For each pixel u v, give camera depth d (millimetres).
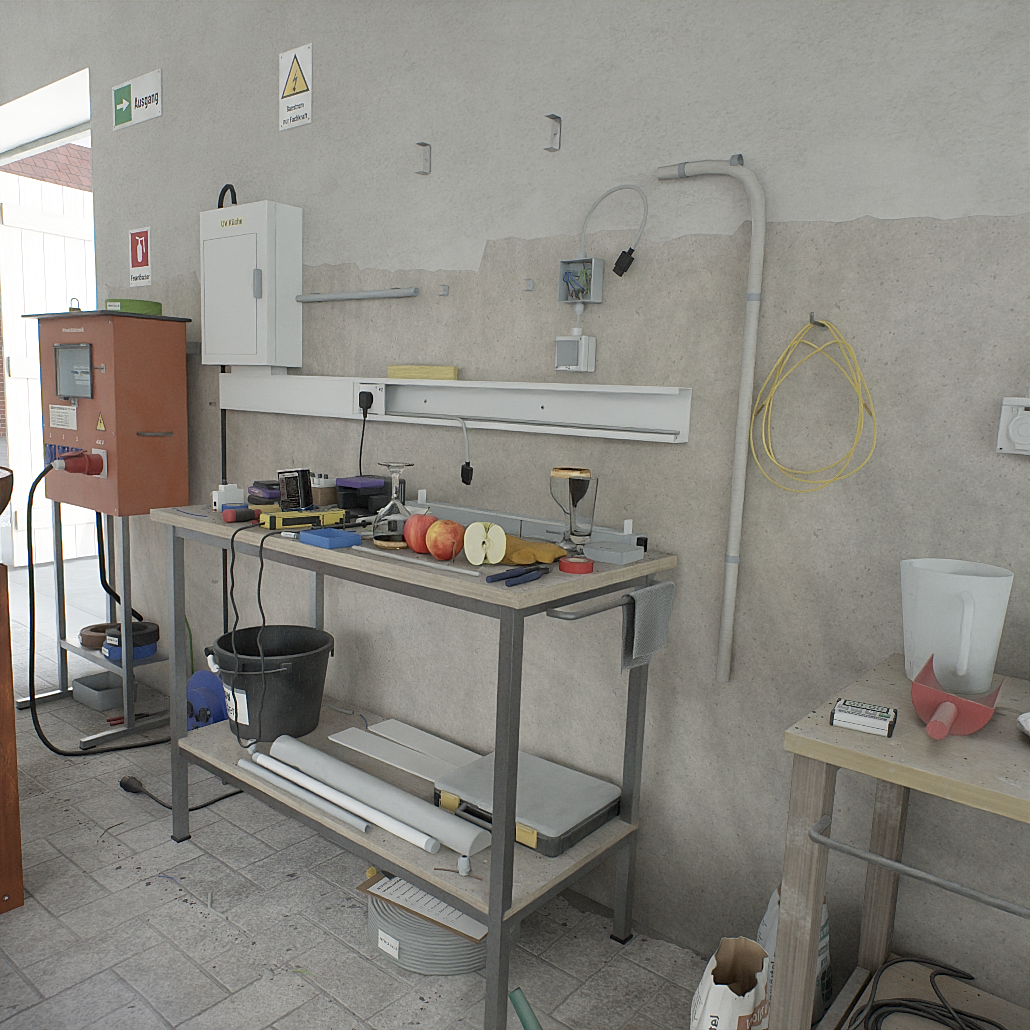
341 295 2335
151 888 1988
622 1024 1618
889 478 1502
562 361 1852
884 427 1500
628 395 1817
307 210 2437
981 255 1381
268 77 2494
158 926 1851
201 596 2986
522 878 1596
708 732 1774
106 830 2231
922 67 1412
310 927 1869
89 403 2740
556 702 2023
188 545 3009
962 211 1394
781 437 1619
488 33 1972
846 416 1539
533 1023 1327
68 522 5336
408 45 2133
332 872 2084
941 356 1432
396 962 1755
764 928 1525
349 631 2487
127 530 2725
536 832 1673
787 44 1547
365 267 2306
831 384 1551
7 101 3609
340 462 2444
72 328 2766
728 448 1689
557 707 2022
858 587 1553
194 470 2939
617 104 1777
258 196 2575
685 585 1777
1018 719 1125
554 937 1869
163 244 2937
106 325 2623
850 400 1532
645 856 1902
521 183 1952
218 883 2019
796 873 1145
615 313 1824
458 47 2032
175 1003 1625
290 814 1870
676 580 1789
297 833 2258
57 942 1785
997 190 1361
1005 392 1377
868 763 1056
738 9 1598
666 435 1705
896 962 1515
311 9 2349
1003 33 1336
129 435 2679
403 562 1562
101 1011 1596
